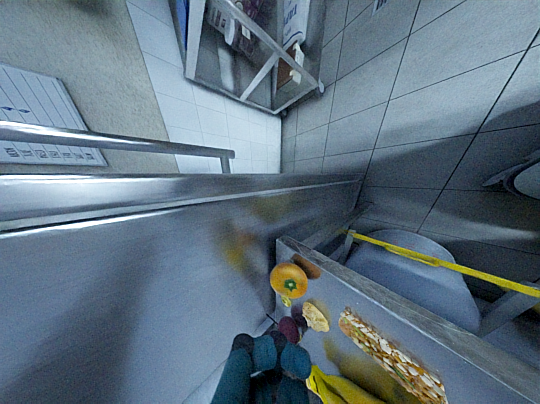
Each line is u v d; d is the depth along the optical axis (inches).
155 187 5.30
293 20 24.65
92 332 5.41
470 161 17.99
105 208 4.67
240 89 31.21
